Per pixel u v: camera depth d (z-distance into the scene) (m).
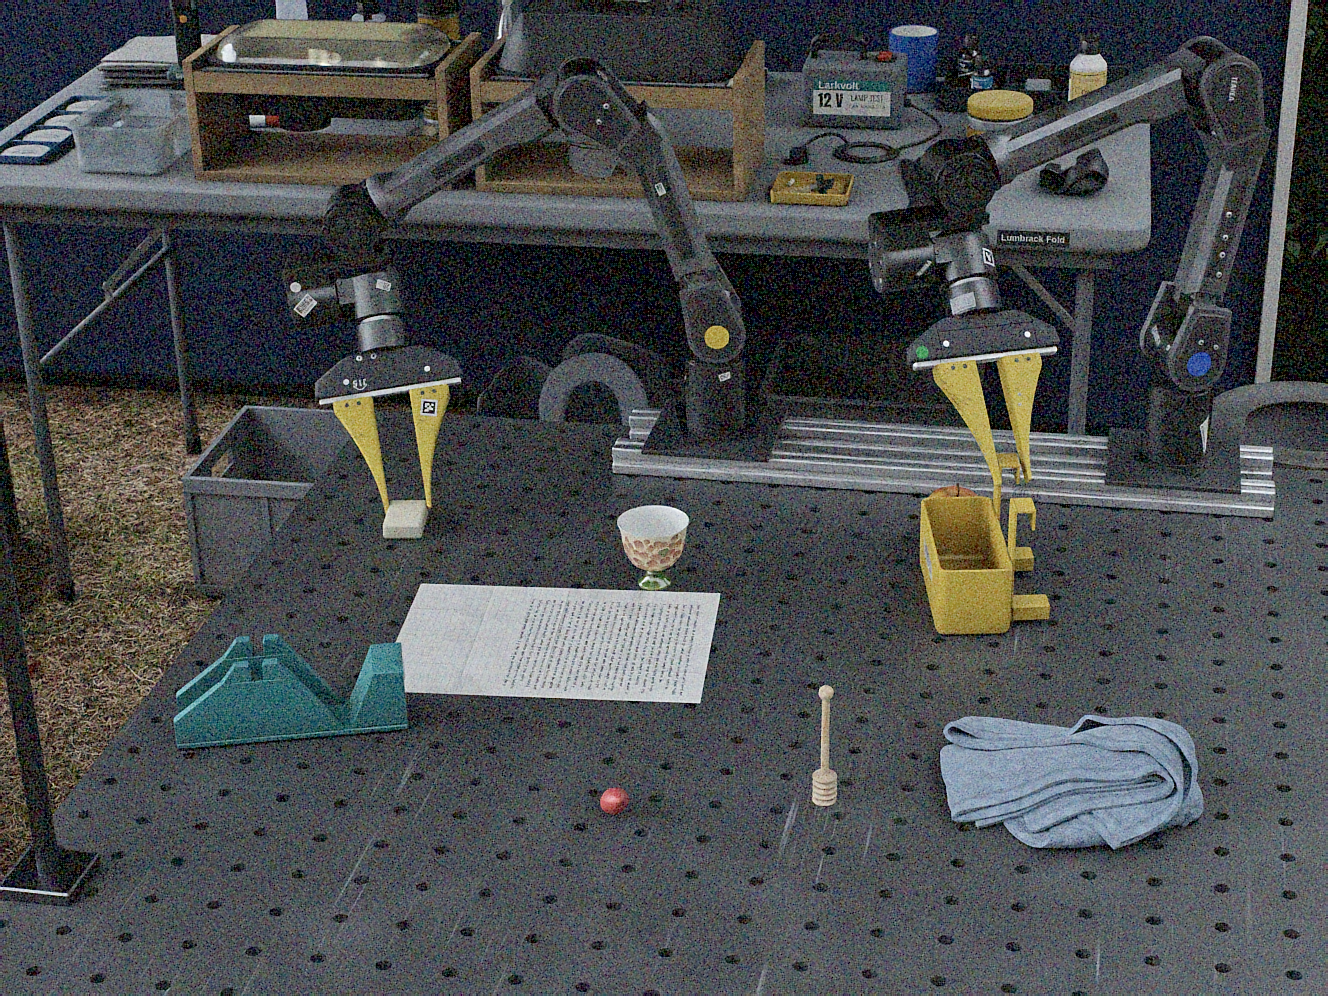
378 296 2.447
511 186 3.409
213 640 2.226
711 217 3.330
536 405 3.953
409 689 2.137
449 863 1.888
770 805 1.957
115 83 3.920
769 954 1.774
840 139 3.624
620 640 2.214
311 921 1.820
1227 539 2.385
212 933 1.808
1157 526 2.414
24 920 1.827
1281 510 2.443
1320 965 1.751
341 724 2.062
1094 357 4.215
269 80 3.399
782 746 2.040
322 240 4.367
